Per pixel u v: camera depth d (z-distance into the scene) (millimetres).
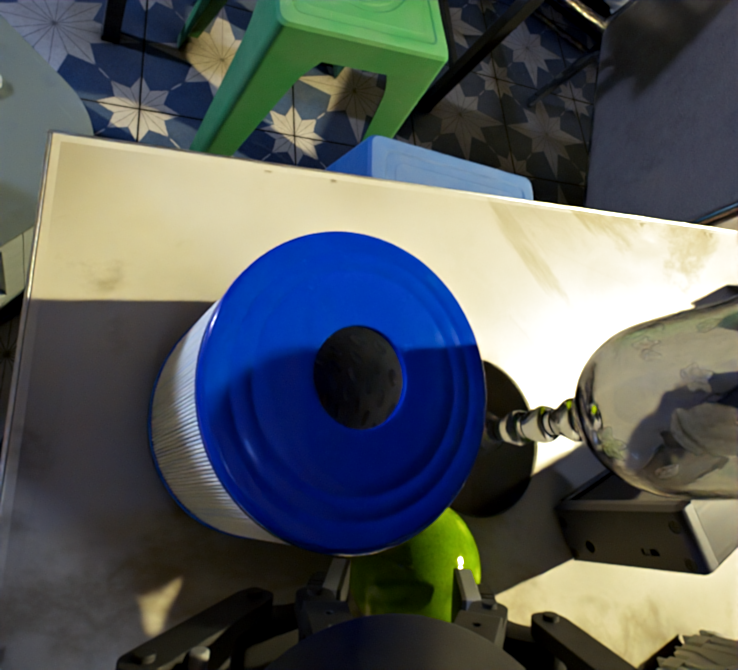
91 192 282
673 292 476
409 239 365
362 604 241
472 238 391
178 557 243
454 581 223
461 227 390
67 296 260
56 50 1062
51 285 258
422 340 221
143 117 1095
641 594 349
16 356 243
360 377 258
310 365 196
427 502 198
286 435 184
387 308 219
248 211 318
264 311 195
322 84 1338
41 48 1050
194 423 185
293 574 262
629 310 441
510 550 318
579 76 1870
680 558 276
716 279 513
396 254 230
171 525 246
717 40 1045
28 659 210
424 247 368
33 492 228
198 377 179
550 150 1655
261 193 326
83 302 262
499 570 311
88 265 269
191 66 1187
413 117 1440
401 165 769
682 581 368
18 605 214
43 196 271
